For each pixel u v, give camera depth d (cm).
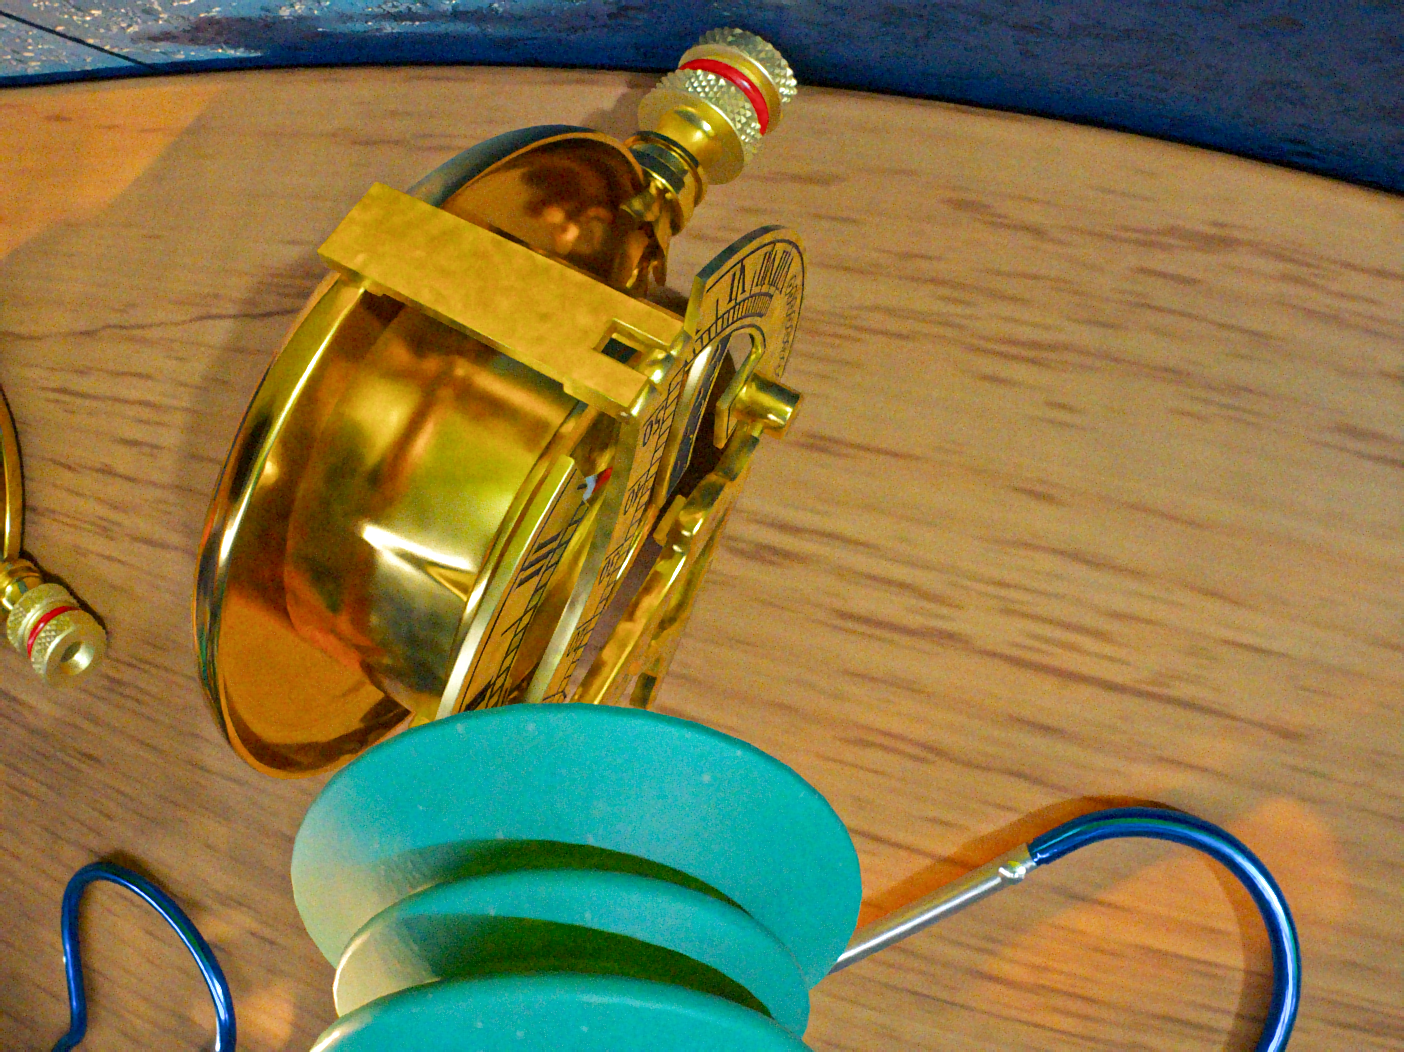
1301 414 11.5
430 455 8.4
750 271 8.7
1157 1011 12.6
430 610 8.5
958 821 13.4
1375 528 11.3
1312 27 8.0
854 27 11.4
